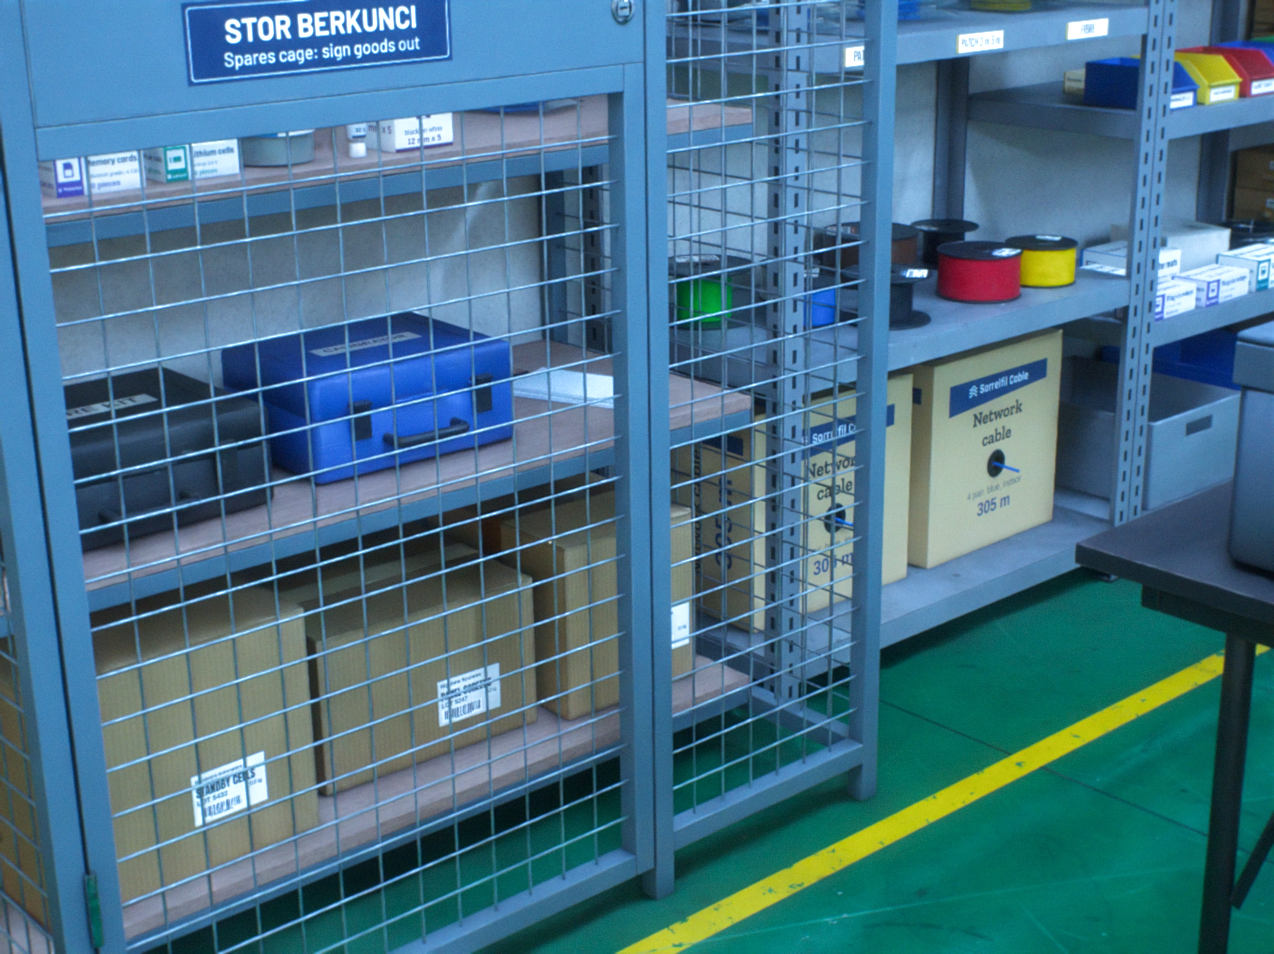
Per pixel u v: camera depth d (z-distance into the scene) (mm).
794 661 2897
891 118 2389
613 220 2147
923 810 2647
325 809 2425
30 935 2151
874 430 2506
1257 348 1375
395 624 2461
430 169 2213
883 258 2440
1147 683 3036
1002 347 3258
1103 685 3032
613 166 2127
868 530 2547
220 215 2042
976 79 3573
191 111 1746
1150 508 3524
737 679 2786
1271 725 2886
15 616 1761
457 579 2584
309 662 2413
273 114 1802
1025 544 3362
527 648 2615
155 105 1719
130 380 2322
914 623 3083
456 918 2397
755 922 2378
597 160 2378
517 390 2684
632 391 2197
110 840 1863
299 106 1818
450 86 1930
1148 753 2803
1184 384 3749
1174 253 3592
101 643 2190
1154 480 3511
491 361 2422
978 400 3243
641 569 2273
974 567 3259
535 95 2005
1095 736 2858
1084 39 3033
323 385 2271
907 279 2959
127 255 2496
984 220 3686
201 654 2201
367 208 2729
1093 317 3414
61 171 1947
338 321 2740
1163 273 3582
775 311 2720
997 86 3619
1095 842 2556
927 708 2960
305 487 2307
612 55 2063
